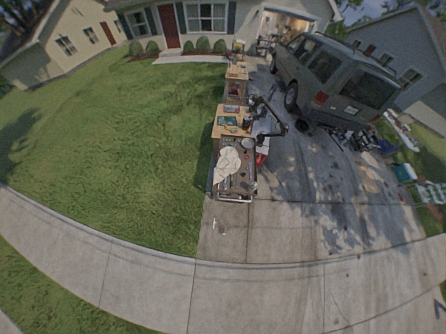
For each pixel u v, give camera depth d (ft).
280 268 4.456
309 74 5.692
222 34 14.201
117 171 6.246
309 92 5.740
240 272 4.412
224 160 3.695
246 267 4.510
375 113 4.717
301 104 6.672
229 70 6.688
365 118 5.238
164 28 13.324
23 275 2.792
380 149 8.234
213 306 3.726
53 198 5.108
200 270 4.407
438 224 4.602
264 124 5.737
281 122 3.467
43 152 6.736
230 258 4.681
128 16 11.191
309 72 5.704
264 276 4.320
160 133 7.595
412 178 5.536
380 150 8.093
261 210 5.672
